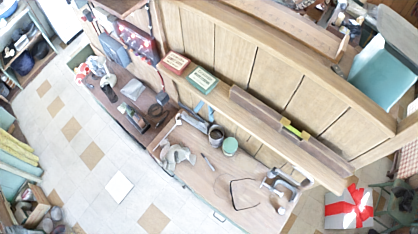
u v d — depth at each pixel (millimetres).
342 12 1787
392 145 404
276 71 526
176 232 1611
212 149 1075
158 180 1815
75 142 1945
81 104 2156
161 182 1808
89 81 1334
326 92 458
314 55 538
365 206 1379
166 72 735
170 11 622
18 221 1294
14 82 2057
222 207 943
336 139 545
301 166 588
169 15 642
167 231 1612
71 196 1686
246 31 499
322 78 439
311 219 1657
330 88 436
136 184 1788
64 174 1780
